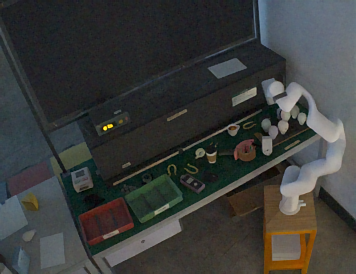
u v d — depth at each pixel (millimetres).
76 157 2831
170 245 2763
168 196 2130
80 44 1985
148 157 2284
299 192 1819
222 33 2394
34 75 1962
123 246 1993
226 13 2320
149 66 2282
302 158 2859
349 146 2237
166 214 2045
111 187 2259
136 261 2706
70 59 2001
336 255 2424
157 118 2131
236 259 2577
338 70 2037
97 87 2186
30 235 2031
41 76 1986
